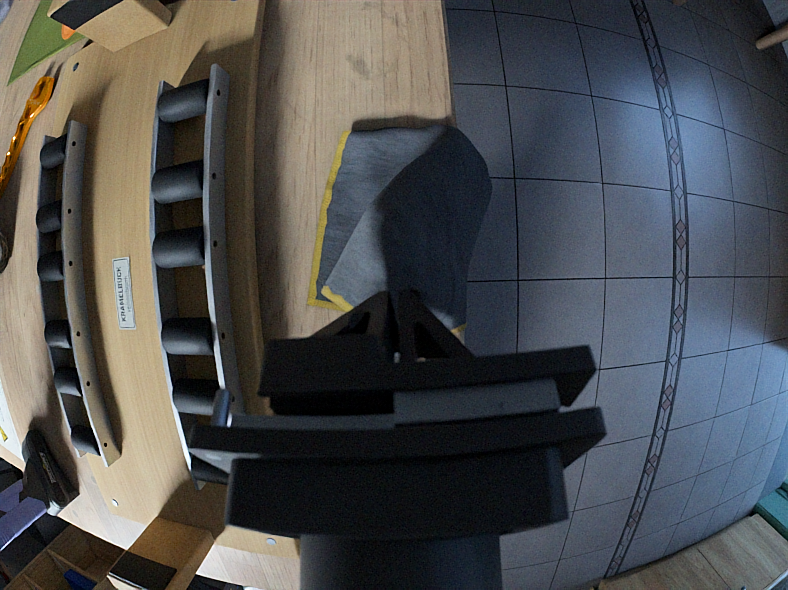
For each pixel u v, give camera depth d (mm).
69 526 1127
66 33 165
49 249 198
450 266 179
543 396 83
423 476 76
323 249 212
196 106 171
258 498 75
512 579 1233
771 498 1140
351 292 167
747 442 1128
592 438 75
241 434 82
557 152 998
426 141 199
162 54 184
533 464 74
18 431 252
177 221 201
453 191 186
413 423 84
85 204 200
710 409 1104
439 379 87
